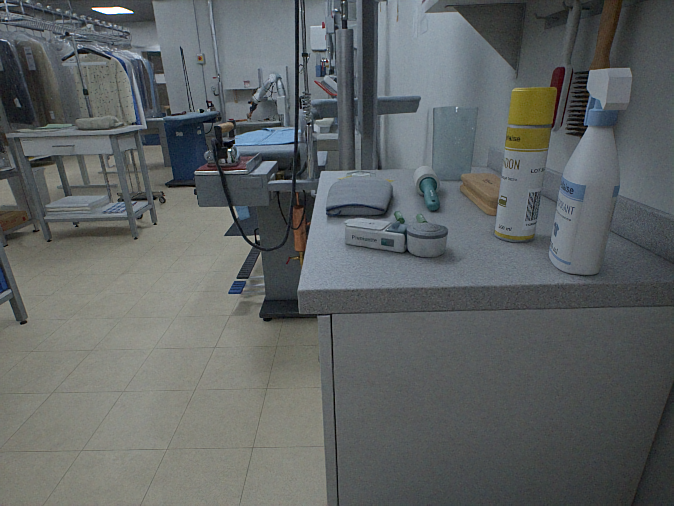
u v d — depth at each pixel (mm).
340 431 633
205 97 6304
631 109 685
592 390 601
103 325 2201
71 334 2127
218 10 5871
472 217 817
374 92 1439
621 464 655
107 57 3638
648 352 576
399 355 581
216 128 1501
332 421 628
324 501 1224
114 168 6936
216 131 1506
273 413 1564
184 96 6300
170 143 5341
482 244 678
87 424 1540
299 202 2073
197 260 3015
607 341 570
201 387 1714
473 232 734
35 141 3192
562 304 549
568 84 814
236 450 1408
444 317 558
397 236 644
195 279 2709
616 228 703
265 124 6114
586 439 636
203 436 1469
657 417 619
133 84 4039
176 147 5359
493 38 1090
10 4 3846
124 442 1455
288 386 1704
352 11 5865
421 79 2384
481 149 1411
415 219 816
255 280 2666
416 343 573
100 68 3825
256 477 1307
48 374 1826
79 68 3555
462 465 658
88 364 1885
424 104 2319
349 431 633
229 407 1601
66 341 2068
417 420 624
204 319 2227
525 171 638
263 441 1440
